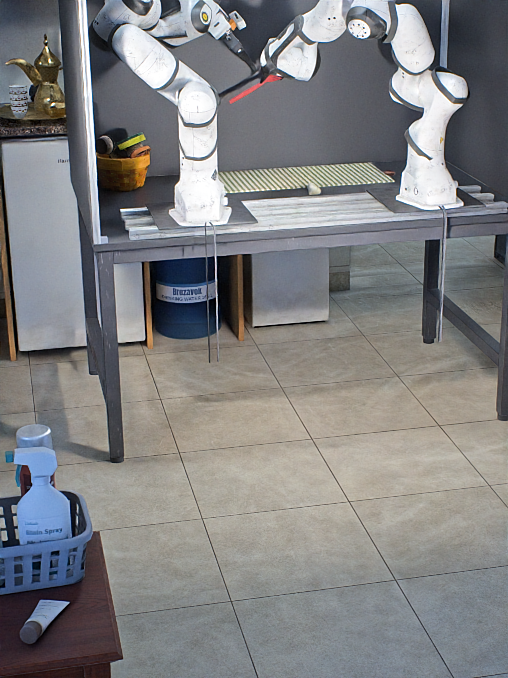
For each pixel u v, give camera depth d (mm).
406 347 4676
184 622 2984
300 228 3649
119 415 3736
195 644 2899
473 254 5786
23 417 4119
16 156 4315
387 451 3845
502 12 3862
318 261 4832
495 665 2808
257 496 3579
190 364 4543
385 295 5248
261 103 4292
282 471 3726
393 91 3733
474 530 3380
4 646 2017
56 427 4042
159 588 3127
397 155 4468
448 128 4408
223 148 4319
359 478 3677
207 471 3732
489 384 4332
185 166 3606
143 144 4253
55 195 4392
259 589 3117
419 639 2906
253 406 4180
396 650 2867
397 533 3370
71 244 4468
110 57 4125
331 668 2805
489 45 3984
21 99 4374
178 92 3544
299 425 4033
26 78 4740
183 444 3910
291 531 3388
